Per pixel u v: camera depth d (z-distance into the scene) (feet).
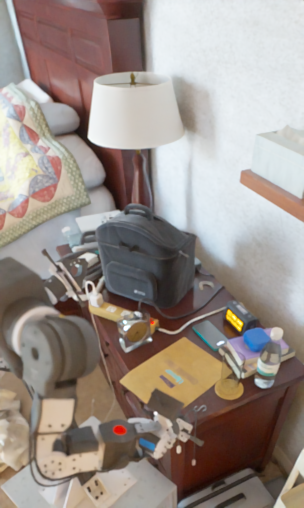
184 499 4.543
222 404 3.586
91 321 5.757
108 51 4.947
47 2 6.335
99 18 4.908
